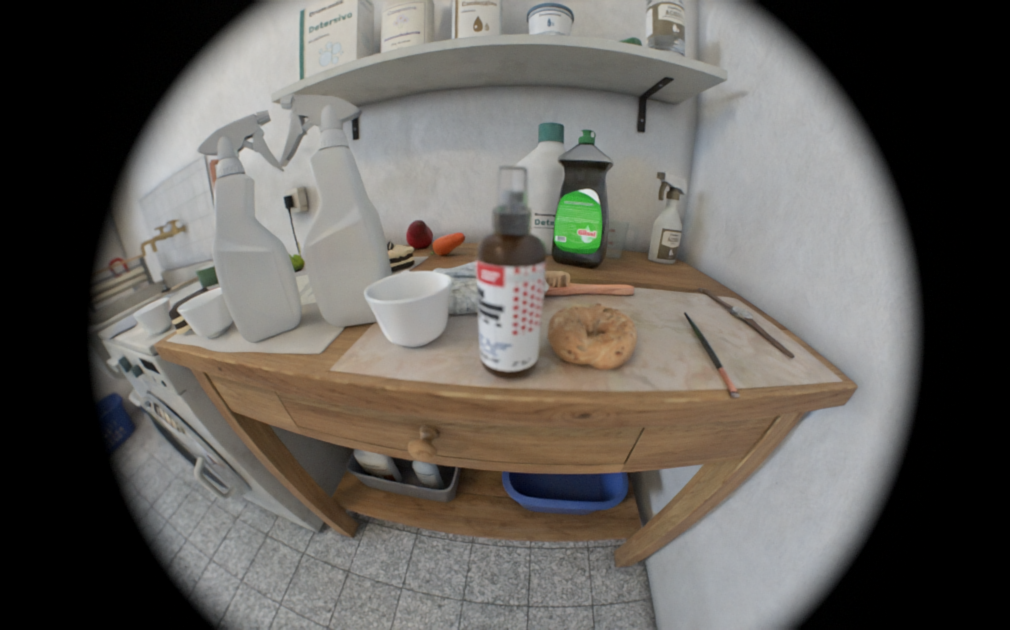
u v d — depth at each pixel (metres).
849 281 0.191
